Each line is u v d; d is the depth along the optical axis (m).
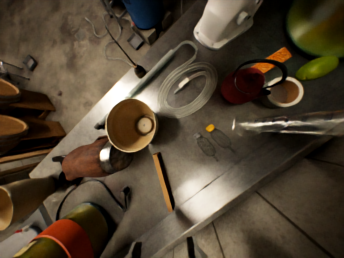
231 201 0.189
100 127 0.329
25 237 0.682
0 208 0.300
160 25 1.201
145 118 0.300
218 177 0.268
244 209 0.180
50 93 1.557
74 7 1.544
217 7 0.220
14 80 1.733
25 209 0.284
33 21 1.710
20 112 1.372
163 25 1.166
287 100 0.241
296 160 0.173
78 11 1.525
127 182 0.318
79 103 1.439
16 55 1.754
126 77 0.336
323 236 0.107
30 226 0.778
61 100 1.507
